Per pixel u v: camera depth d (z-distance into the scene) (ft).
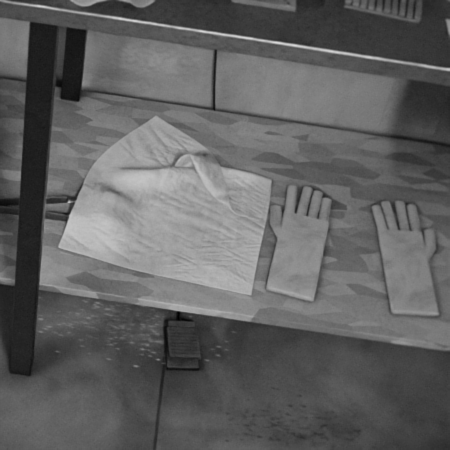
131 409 7.709
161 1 5.643
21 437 7.493
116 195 7.976
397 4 5.761
